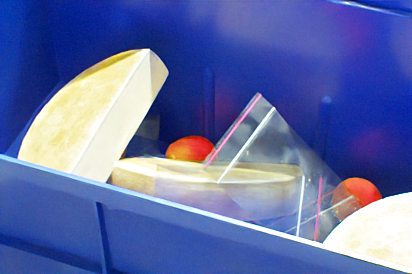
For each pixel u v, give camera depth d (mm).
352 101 604
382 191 649
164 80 608
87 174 562
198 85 646
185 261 459
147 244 461
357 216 547
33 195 468
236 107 647
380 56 571
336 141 633
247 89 631
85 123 575
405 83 578
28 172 445
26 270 528
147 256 469
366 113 606
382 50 567
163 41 630
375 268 398
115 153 579
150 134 700
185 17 608
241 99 640
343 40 573
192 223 424
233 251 437
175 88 656
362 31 563
